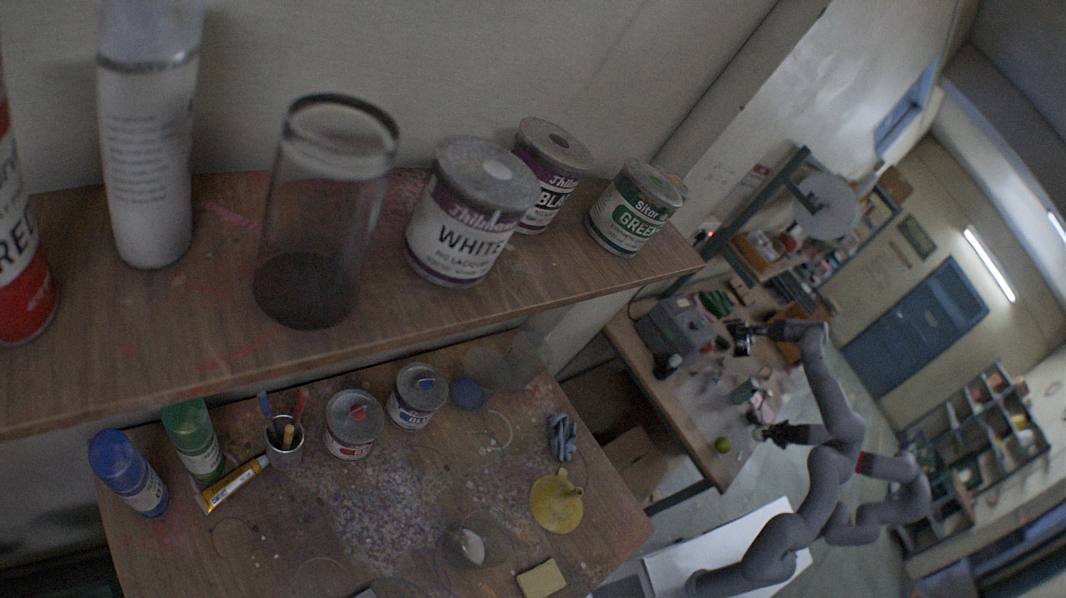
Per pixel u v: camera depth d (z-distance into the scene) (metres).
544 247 0.515
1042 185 1.467
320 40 0.305
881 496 3.459
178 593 0.381
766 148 0.905
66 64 0.157
